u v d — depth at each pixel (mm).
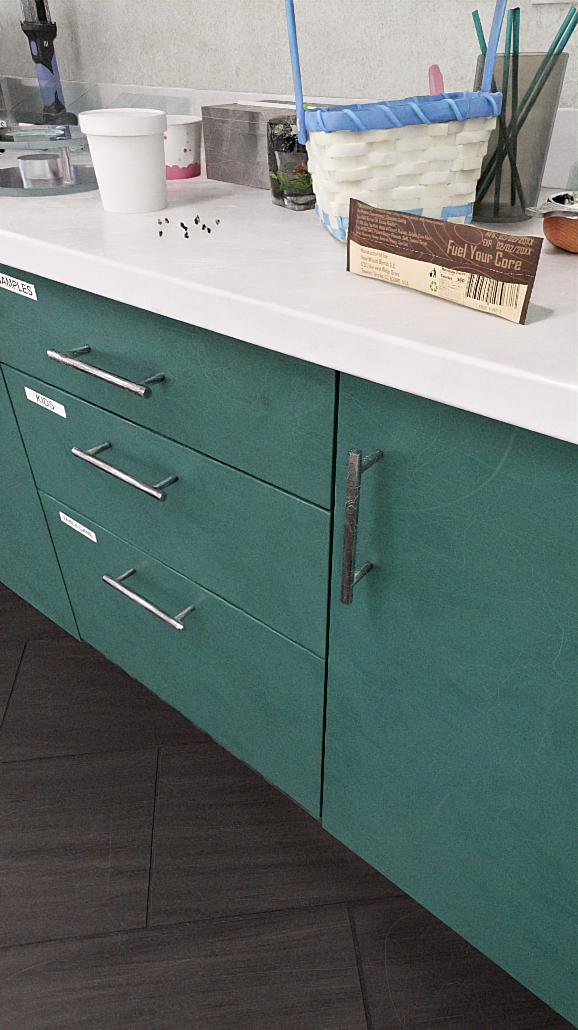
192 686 1049
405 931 971
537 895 720
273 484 674
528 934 767
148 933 972
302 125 628
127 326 704
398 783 793
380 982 921
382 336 474
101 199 860
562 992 779
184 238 698
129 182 771
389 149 600
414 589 614
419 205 638
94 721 1267
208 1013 895
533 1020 888
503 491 500
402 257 533
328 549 667
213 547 807
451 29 895
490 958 849
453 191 633
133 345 713
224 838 1082
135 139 746
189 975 929
